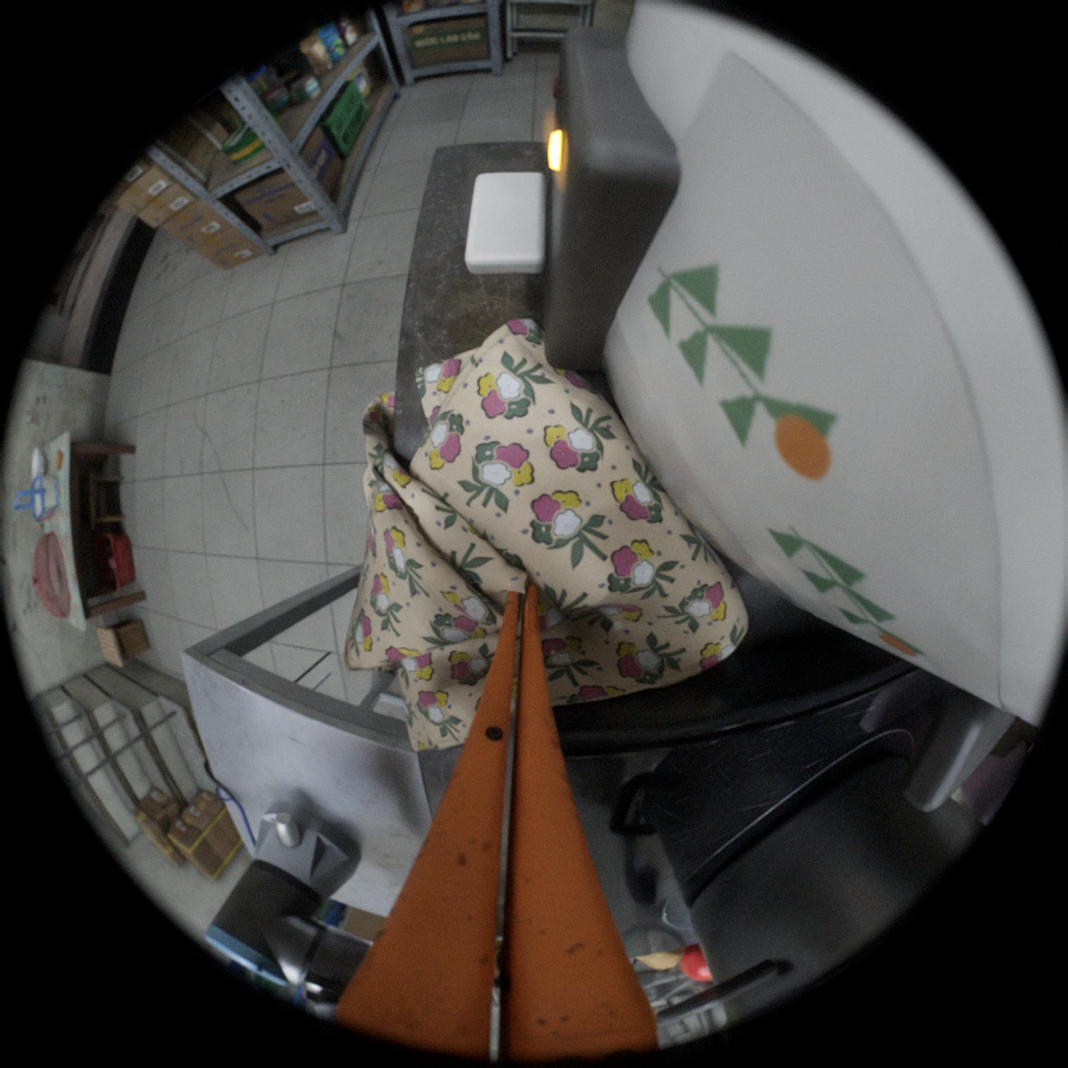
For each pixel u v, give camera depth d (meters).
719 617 0.132
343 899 0.274
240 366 0.884
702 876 0.114
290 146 0.414
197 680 0.234
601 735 0.108
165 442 0.893
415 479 0.144
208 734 0.241
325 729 0.240
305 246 0.846
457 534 0.130
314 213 0.737
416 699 0.150
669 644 0.142
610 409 0.136
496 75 0.750
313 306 0.877
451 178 0.139
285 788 0.248
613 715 0.117
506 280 0.148
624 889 0.113
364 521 0.951
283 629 0.403
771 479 0.054
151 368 0.852
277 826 0.197
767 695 0.117
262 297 0.860
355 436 0.926
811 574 0.061
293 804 0.250
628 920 0.118
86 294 0.558
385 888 0.268
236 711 0.237
